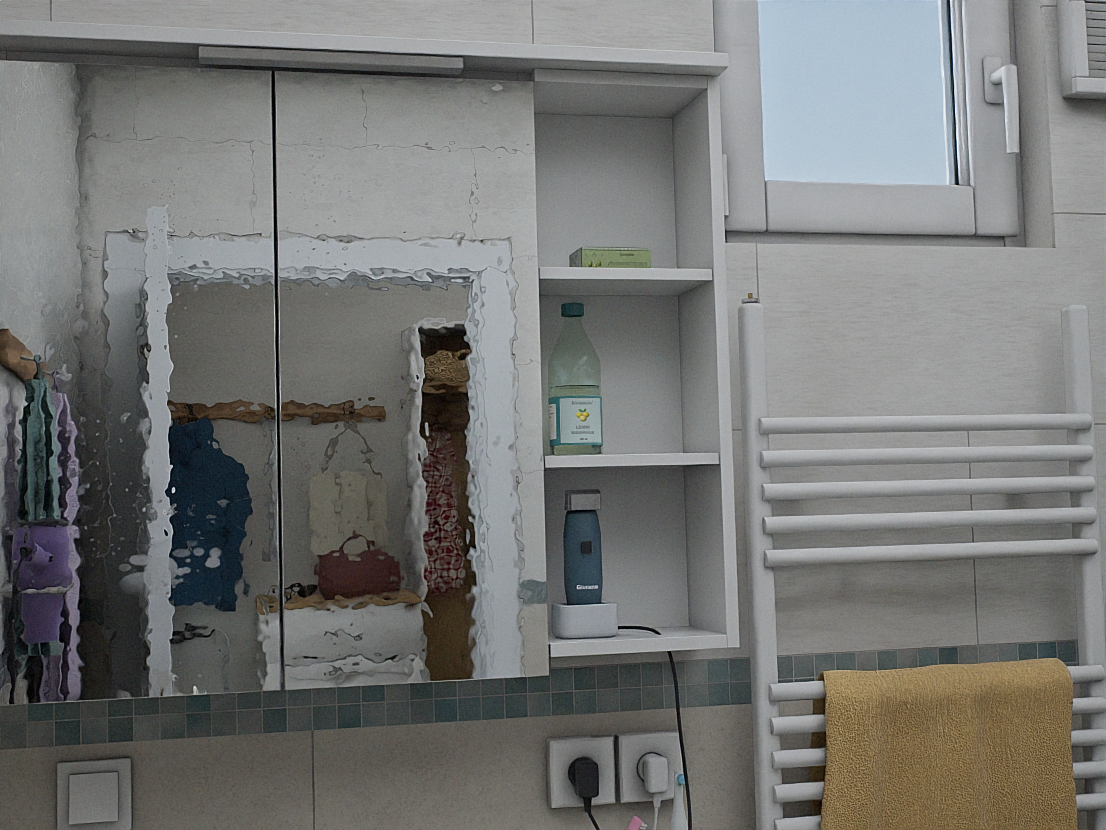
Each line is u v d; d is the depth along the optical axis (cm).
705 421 179.4
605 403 186.3
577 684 183.7
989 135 208.7
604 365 186.6
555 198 186.7
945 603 195.9
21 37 156.6
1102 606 193.0
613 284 177.4
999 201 208.3
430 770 178.7
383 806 177.1
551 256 186.0
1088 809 189.4
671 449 187.9
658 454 173.0
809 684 181.9
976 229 207.4
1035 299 202.3
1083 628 193.1
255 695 174.6
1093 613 192.5
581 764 178.5
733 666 188.5
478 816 179.7
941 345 198.5
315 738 175.9
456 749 179.6
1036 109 207.9
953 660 195.6
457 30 186.2
